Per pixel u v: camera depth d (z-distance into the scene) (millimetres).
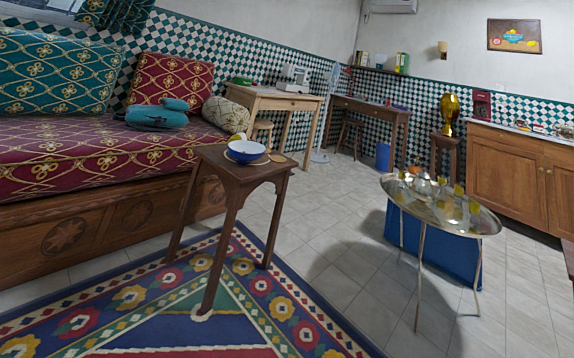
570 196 2033
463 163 2868
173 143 1354
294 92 2643
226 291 1052
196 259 1179
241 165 1183
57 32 1444
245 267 1193
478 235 1077
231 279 1113
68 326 817
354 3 4317
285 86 2528
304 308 1050
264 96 2098
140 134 1319
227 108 1725
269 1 2753
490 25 3226
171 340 838
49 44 1326
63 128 1201
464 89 3134
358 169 2870
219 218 1514
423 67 3515
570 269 946
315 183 2271
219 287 1064
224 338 877
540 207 2103
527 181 2203
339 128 3857
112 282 989
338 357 893
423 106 3329
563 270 1733
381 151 3042
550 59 2773
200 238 1315
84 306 884
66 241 1011
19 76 1200
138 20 1729
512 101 2825
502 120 2813
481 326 1151
